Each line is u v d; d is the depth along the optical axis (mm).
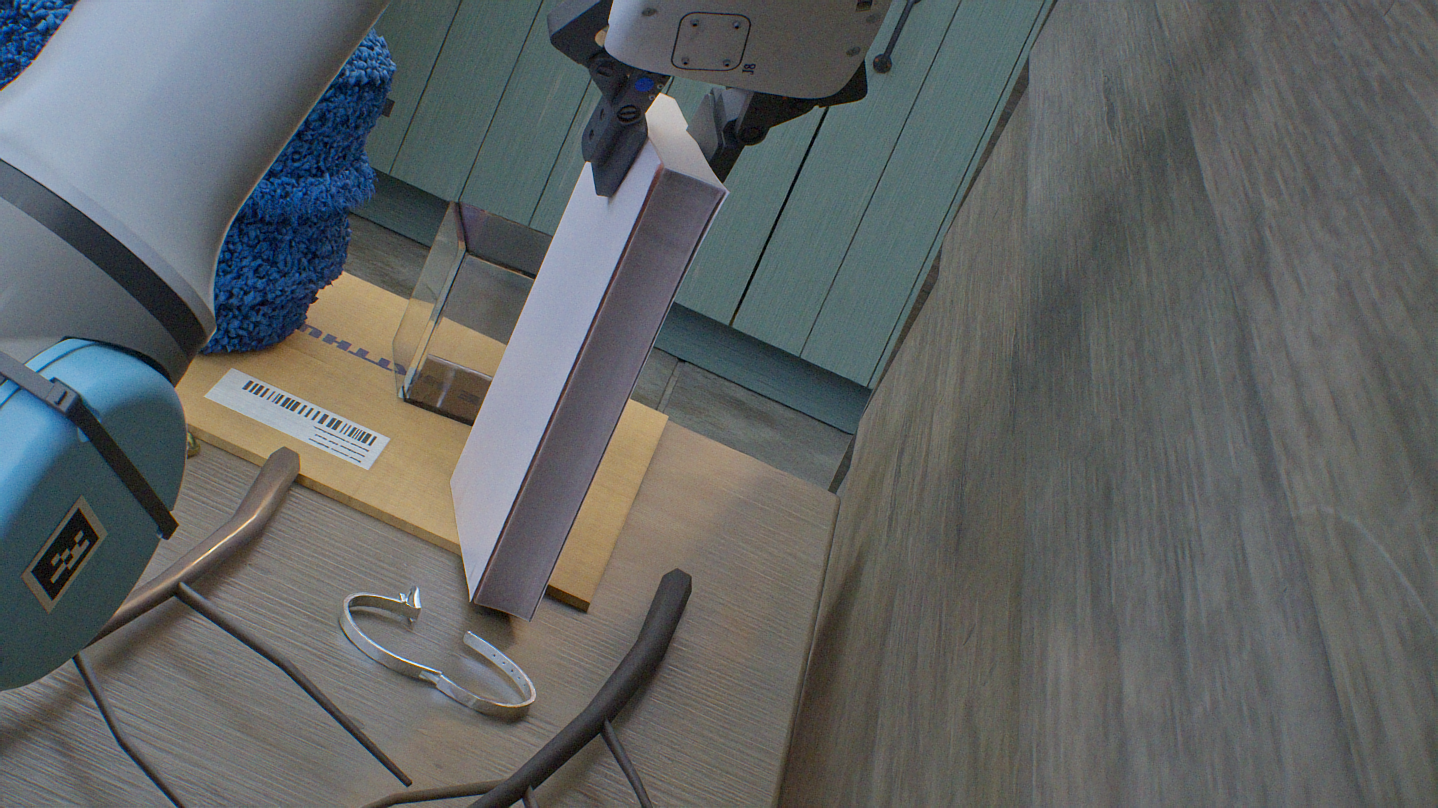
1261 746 591
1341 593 555
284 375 1439
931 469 1427
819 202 4372
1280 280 755
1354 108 772
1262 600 650
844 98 1278
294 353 1472
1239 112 949
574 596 1338
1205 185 943
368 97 1436
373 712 1158
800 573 1498
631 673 1245
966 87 4315
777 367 4493
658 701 1281
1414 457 553
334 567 1269
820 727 1418
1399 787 465
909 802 1015
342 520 1319
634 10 1203
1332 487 601
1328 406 638
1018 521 1095
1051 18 1931
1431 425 552
